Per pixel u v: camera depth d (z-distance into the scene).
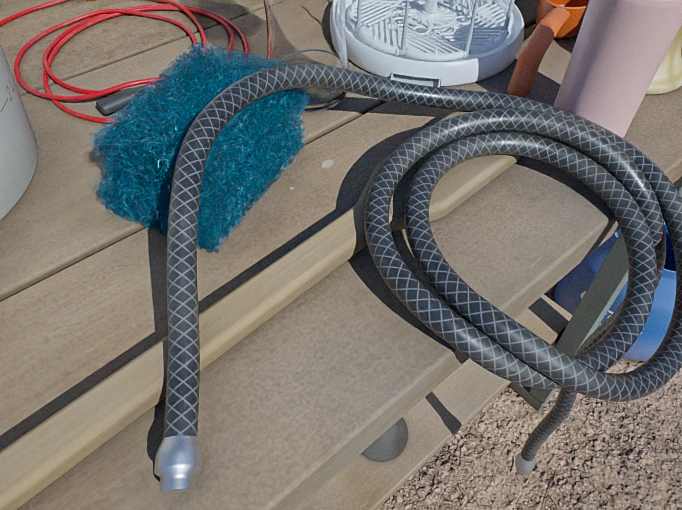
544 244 0.362
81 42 0.523
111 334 0.315
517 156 0.403
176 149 0.333
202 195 0.334
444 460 0.969
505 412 1.028
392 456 0.742
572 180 0.402
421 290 0.303
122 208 0.379
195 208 0.299
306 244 0.337
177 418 0.257
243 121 0.351
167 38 0.530
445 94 0.417
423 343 0.312
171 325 0.277
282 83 0.356
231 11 0.566
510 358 0.298
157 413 0.285
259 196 0.390
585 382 0.296
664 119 0.450
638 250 0.358
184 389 0.263
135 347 0.310
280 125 0.371
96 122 0.444
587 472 0.959
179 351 0.270
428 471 0.957
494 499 0.929
